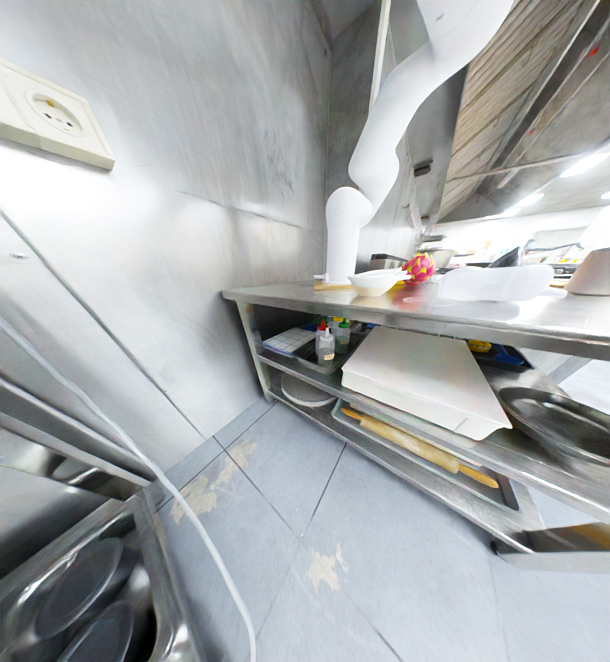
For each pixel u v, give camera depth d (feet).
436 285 1.650
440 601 1.130
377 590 1.174
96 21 0.807
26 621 0.786
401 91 0.891
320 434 2.286
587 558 0.871
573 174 8.759
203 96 1.186
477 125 3.588
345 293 1.283
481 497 1.301
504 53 2.389
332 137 2.268
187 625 0.875
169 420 1.740
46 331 0.970
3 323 0.750
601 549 0.816
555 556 0.979
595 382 3.139
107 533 1.054
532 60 2.715
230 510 1.583
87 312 1.071
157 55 0.977
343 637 1.028
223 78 1.242
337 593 1.167
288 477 1.823
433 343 1.754
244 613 1.089
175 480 1.821
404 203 4.910
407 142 3.420
